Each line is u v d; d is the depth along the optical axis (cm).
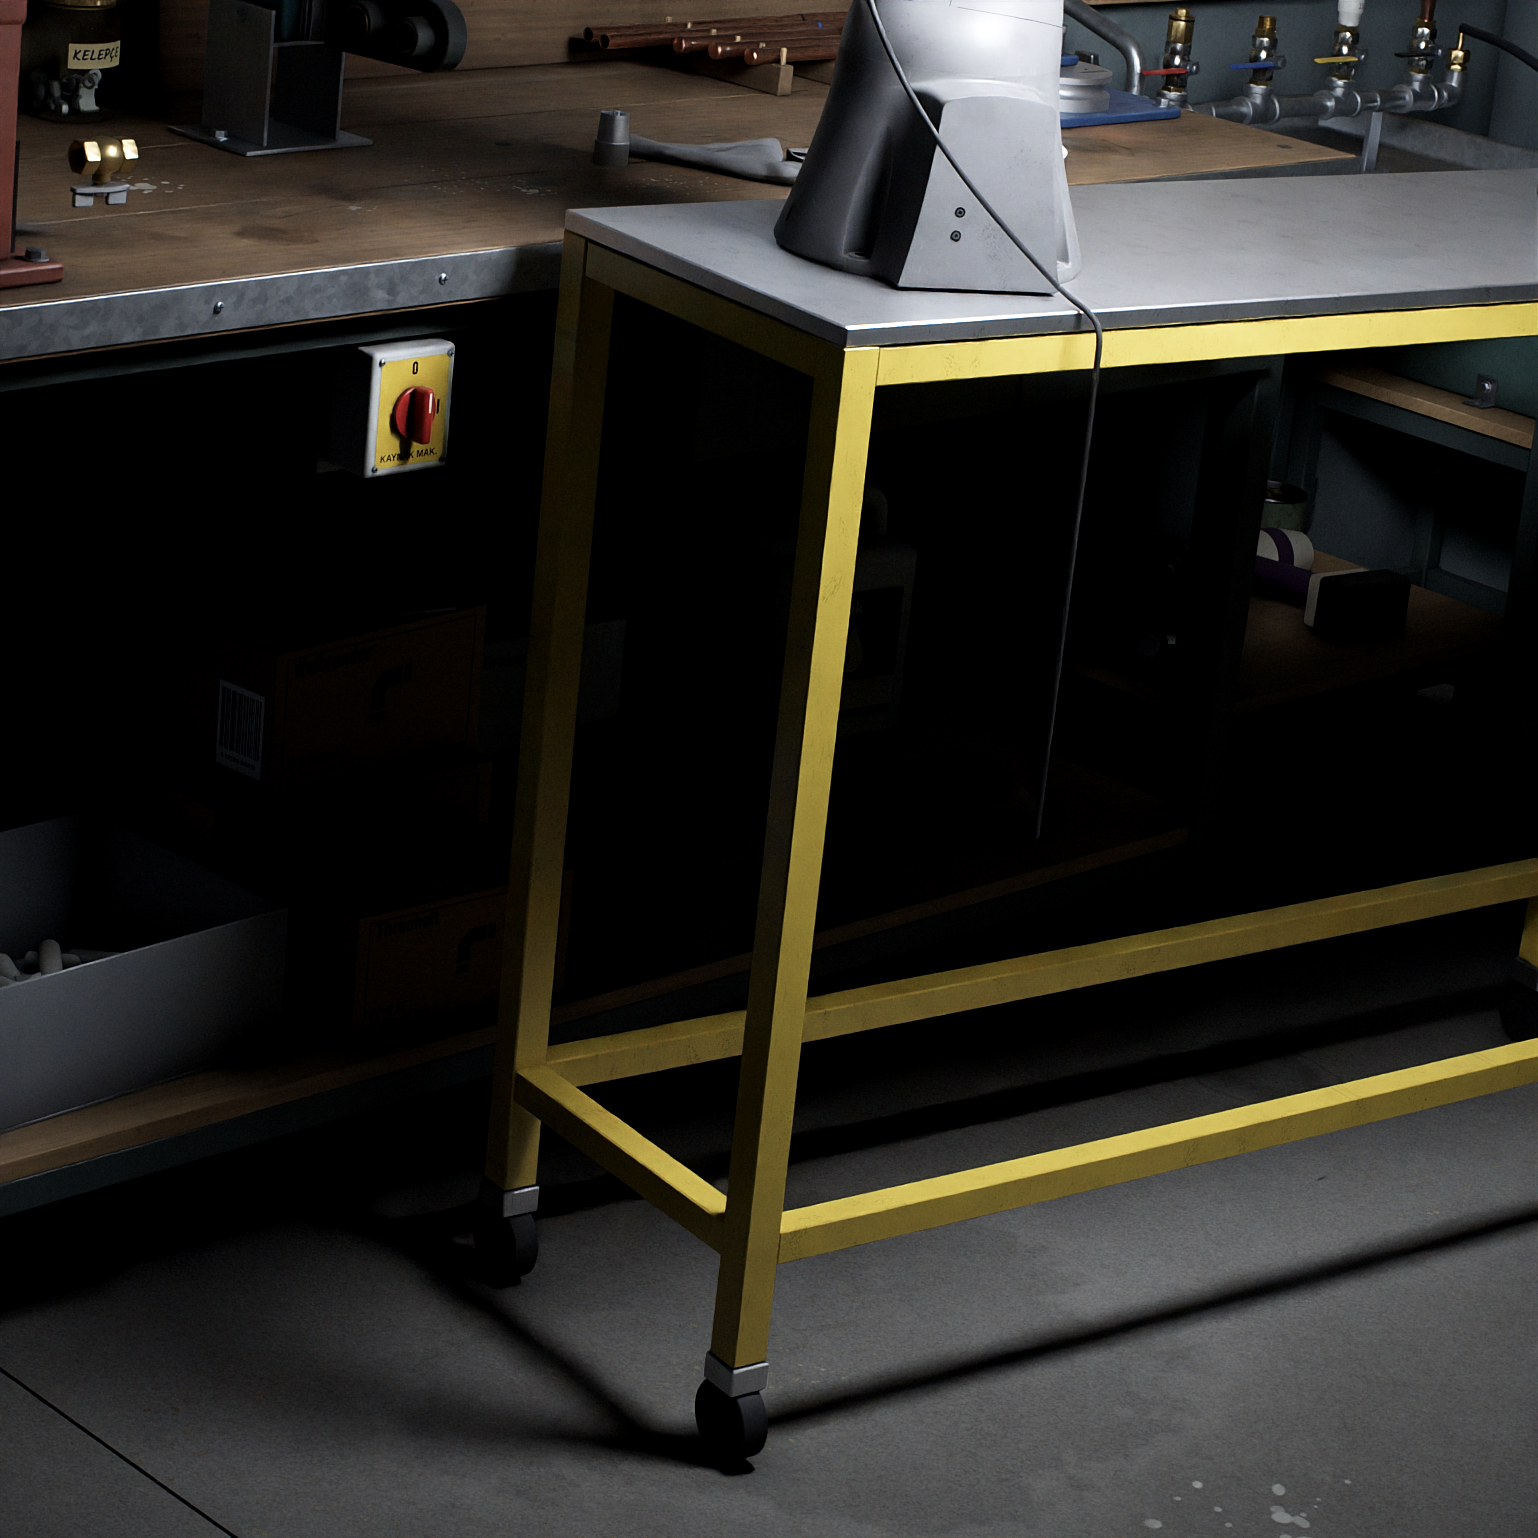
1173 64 425.8
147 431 376.5
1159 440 487.2
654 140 362.8
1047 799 417.7
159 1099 328.5
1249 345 310.1
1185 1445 329.2
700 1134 376.9
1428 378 491.6
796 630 295.7
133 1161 324.2
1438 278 323.6
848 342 286.7
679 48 390.2
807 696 295.8
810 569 293.3
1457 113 510.2
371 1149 366.7
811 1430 325.7
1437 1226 373.4
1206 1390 338.7
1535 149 511.8
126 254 302.0
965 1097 390.8
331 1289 340.3
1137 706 434.9
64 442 369.9
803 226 306.0
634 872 380.0
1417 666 459.5
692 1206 317.2
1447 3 501.3
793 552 416.2
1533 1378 346.0
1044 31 302.4
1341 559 493.1
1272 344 311.5
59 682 378.6
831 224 303.7
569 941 369.0
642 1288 346.4
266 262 303.6
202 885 343.1
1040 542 477.1
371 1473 312.1
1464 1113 398.6
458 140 354.3
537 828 329.5
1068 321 298.2
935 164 295.7
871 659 425.1
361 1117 372.9
